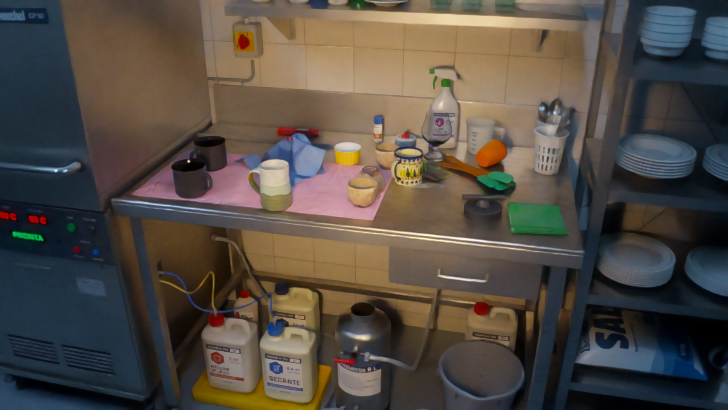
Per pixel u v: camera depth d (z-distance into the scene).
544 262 1.564
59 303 2.013
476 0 2.021
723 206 1.699
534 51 2.052
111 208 1.812
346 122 2.301
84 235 1.838
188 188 1.798
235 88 2.342
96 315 1.997
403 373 2.410
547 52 2.048
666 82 2.002
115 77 1.775
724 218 2.154
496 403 1.977
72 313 2.020
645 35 1.646
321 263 2.637
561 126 1.949
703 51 1.745
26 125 1.705
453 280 1.684
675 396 2.010
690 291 1.925
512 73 2.105
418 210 1.753
